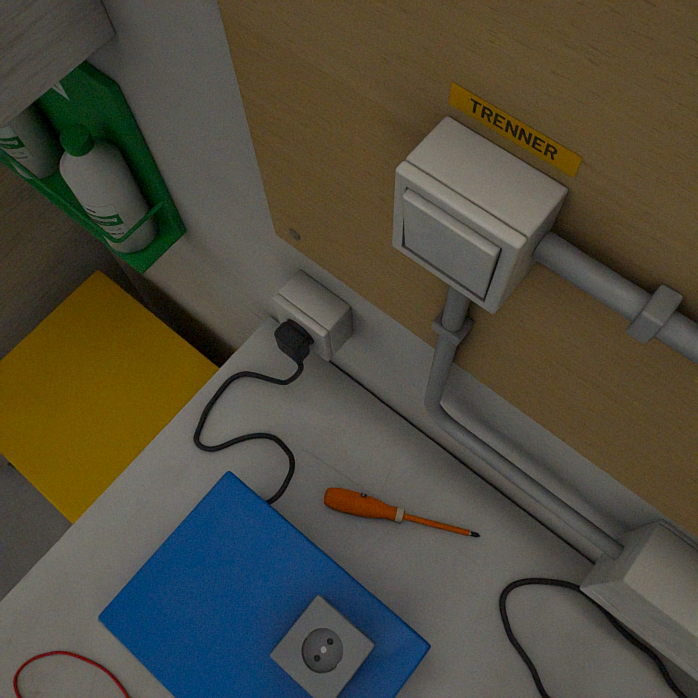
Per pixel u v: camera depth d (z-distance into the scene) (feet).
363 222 1.594
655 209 0.942
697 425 1.289
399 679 2.152
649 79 0.792
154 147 2.402
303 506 2.760
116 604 2.270
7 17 1.590
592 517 2.265
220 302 3.637
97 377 4.202
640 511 1.951
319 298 2.290
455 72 1.003
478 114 1.038
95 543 2.735
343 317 2.278
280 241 2.265
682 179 0.871
